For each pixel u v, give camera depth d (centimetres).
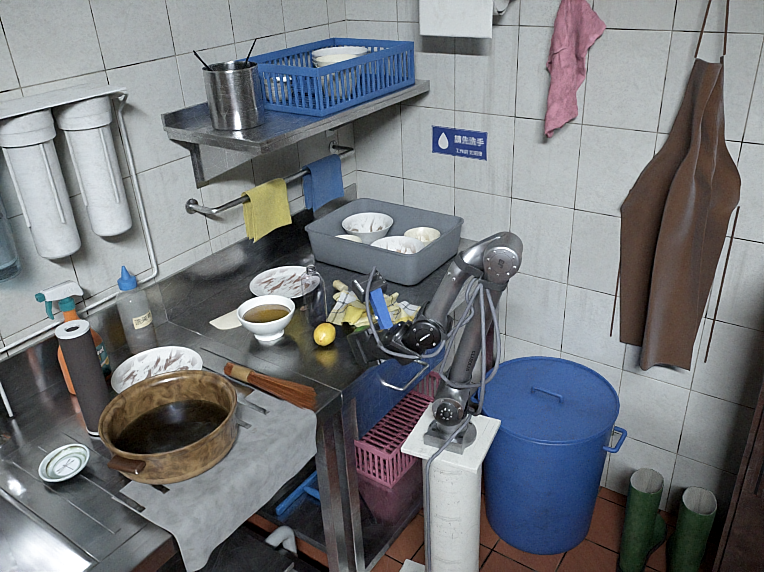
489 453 205.2
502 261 118.9
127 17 154.3
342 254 204.1
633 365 208.7
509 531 212.3
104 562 113.1
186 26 167.9
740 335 185.4
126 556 114.0
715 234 173.2
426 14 184.9
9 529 135.1
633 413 216.0
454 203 222.5
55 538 118.7
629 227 190.0
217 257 193.5
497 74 194.8
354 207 228.2
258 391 153.4
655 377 206.0
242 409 147.8
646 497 183.8
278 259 215.5
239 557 179.3
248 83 158.2
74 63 146.6
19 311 149.6
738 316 183.6
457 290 127.0
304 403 147.1
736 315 183.8
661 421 211.2
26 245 147.3
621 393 215.4
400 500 211.0
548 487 195.4
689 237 175.6
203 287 191.8
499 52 191.7
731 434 199.3
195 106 174.5
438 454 138.5
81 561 115.2
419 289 193.0
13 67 136.3
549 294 215.6
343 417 159.3
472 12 177.0
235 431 135.8
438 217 214.8
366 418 166.3
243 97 158.6
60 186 138.8
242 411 147.1
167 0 161.7
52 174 136.4
